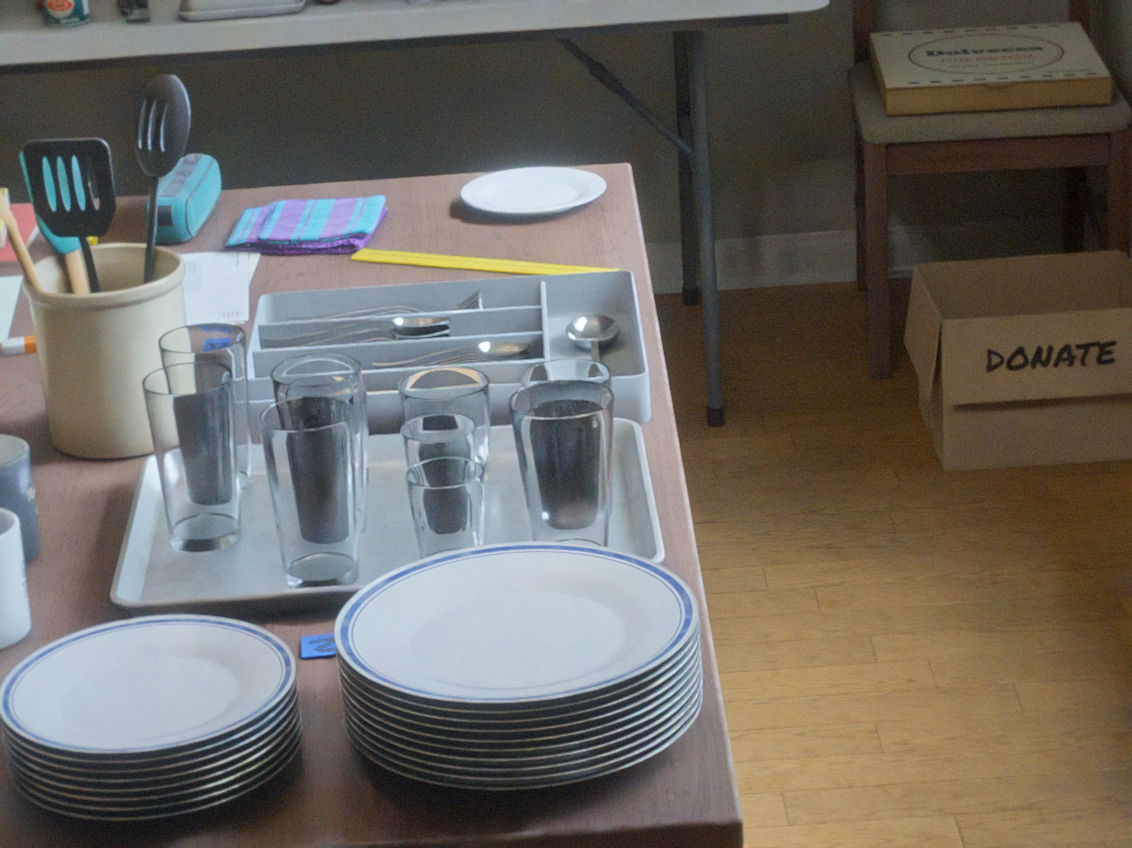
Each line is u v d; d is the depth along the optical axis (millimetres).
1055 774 3502
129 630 2141
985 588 4005
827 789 3502
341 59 5098
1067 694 3695
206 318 2995
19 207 3399
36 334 2642
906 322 4589
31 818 2025
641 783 2018
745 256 5243
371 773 2056
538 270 3077
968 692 3717
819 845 3379
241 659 2095
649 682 1997
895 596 3998
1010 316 4308
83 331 2599
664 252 5240
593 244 3159
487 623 2104
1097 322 4308
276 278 3116
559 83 5125
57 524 2516
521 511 2477
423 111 5138
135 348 2613
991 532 4180
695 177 4544
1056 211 5241
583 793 2009
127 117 5127
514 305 2926
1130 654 3789
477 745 1975
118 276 2723
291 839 1974
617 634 2073
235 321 2984
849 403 4689
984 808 3436
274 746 2031
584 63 4711
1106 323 4309
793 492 4361
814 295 5195
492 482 2541
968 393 4331
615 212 3263
